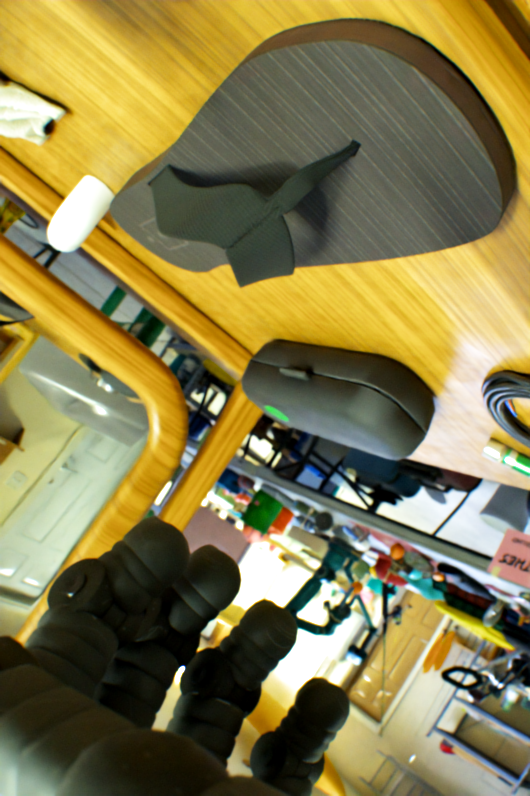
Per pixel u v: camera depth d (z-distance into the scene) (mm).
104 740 54
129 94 289
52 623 94
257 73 203
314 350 454
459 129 175
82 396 502
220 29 212
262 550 8515
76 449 508
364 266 318
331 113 202
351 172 227
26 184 469
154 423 530
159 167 294
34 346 478
